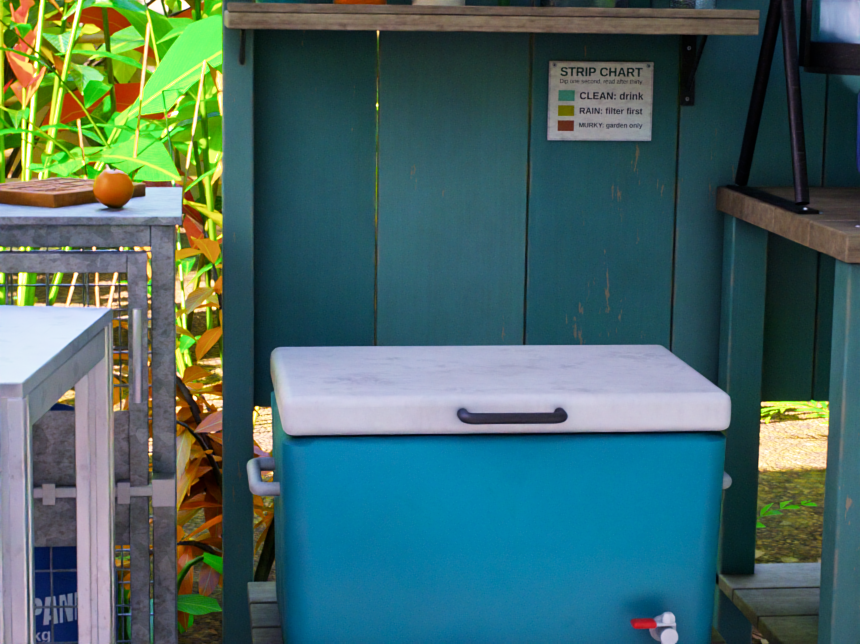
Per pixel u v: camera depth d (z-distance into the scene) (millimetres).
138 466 2619
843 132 3027
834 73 2715
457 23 2669
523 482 2502
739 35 2985
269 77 2914
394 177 2959
